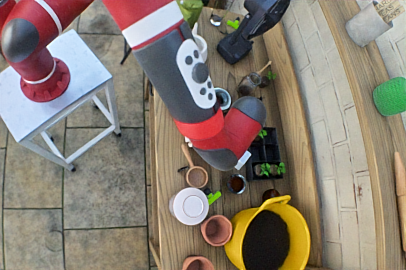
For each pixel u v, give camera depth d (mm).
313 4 666
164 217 667
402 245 319
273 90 864
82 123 1520
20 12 394
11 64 511
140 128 1617
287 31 832
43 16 421
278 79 838
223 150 385
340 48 398
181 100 312
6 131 1378
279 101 842
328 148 675
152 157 1325
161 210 669
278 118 841
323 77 674
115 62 1668
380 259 317
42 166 1401
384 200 330
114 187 1489
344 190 610
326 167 686
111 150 1532
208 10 877
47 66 630
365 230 527
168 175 695
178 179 700
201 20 852
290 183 791
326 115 676
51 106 736
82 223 1394
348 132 595
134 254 1432
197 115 329
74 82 772
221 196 722
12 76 719
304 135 715
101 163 1499
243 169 759
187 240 669
